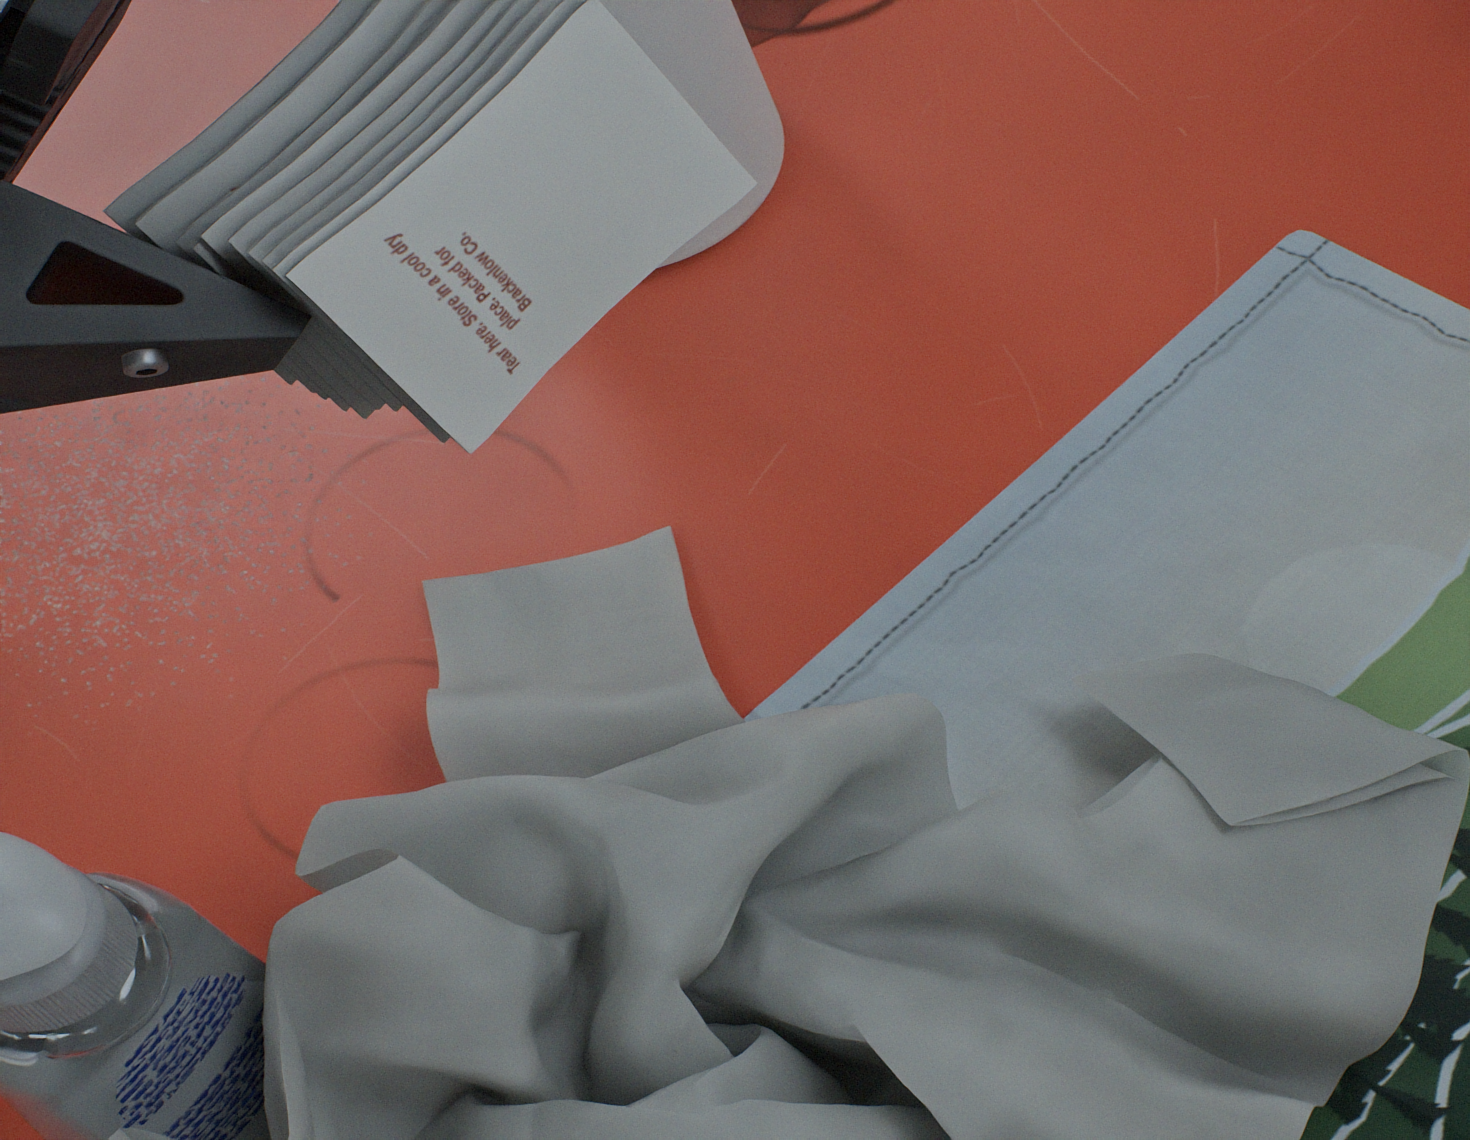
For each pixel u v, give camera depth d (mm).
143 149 987
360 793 875
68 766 894
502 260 533
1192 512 870
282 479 925
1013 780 844
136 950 706
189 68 999
